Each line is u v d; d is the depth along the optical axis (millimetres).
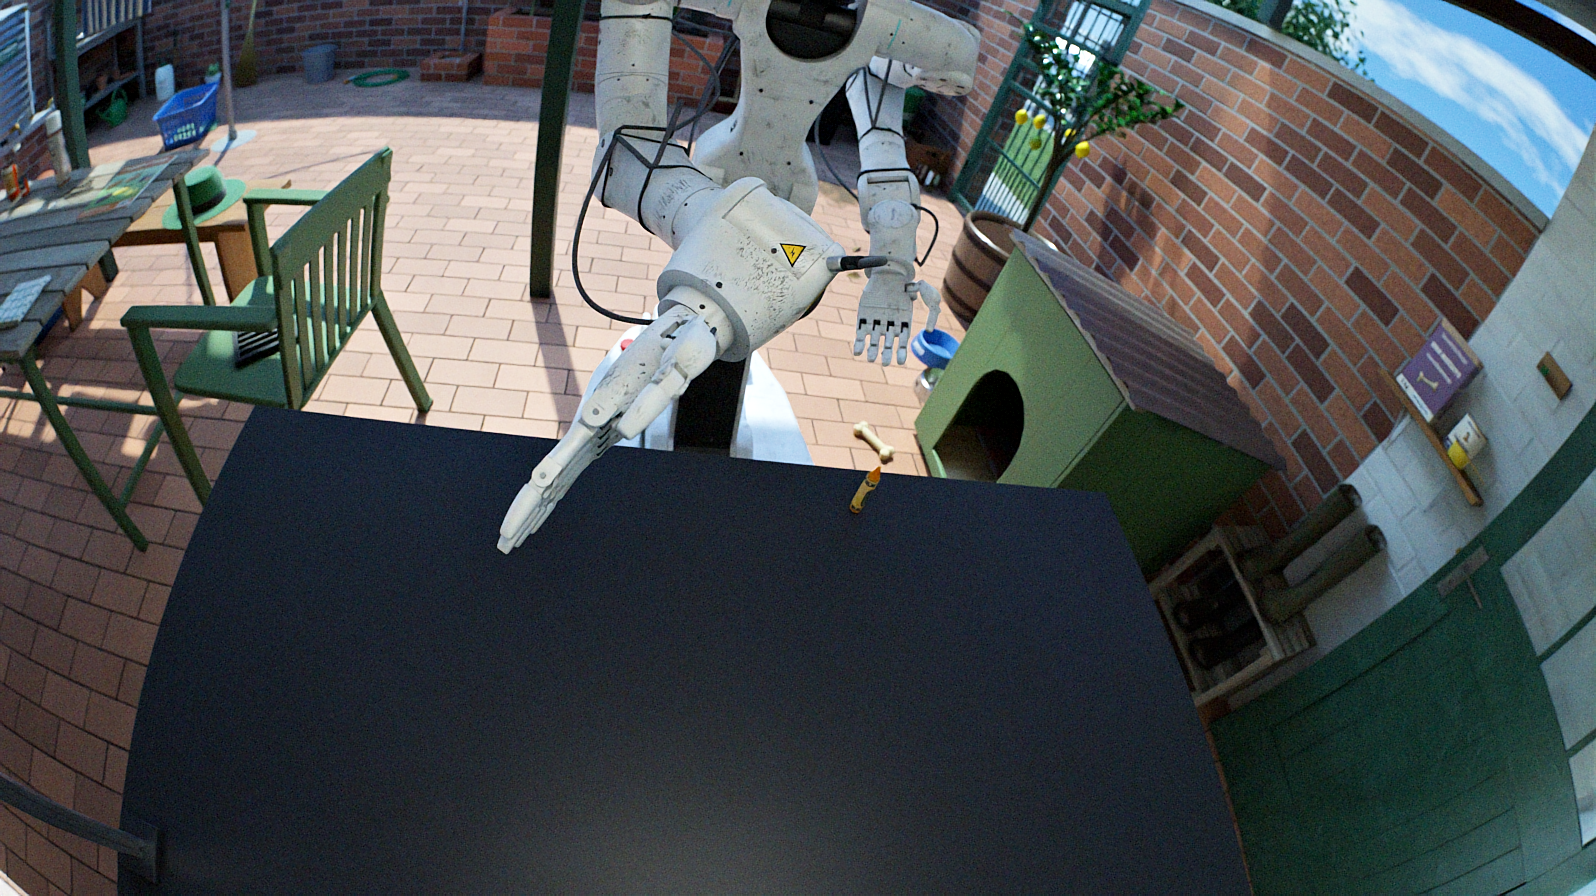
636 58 611
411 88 3005
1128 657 759
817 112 784
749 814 501
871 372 2214
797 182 882
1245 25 1529
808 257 395
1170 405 1164
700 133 3409
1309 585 1321
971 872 508
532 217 1722
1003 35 3170
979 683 671
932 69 751
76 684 577
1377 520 1220
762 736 560
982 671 683
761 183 399
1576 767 374
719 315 372
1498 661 670
